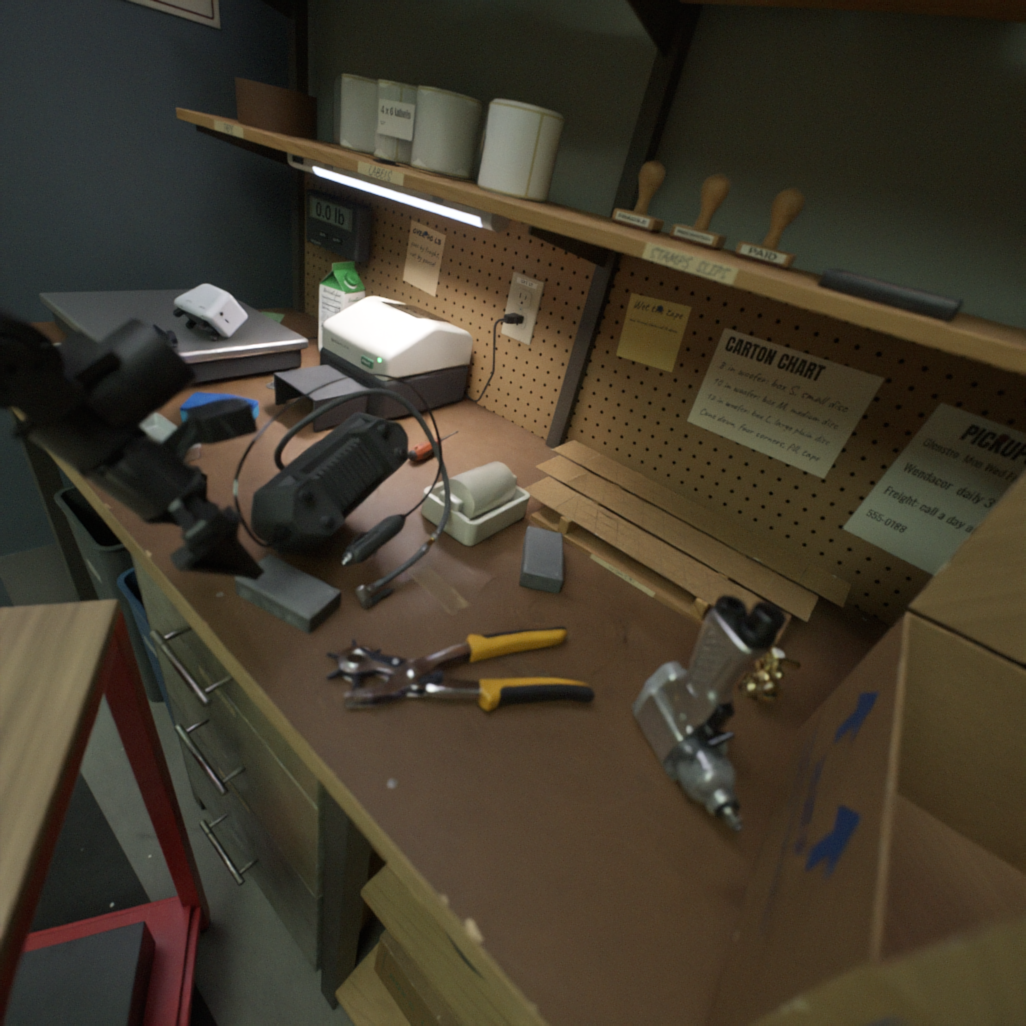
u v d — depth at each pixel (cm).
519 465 92.1
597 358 89.6
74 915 99.0
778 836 42.2
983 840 47.9
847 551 74.7
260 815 75.4
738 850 44.0
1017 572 40.7
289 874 76.2
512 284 94.7
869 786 32.5
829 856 31.9
